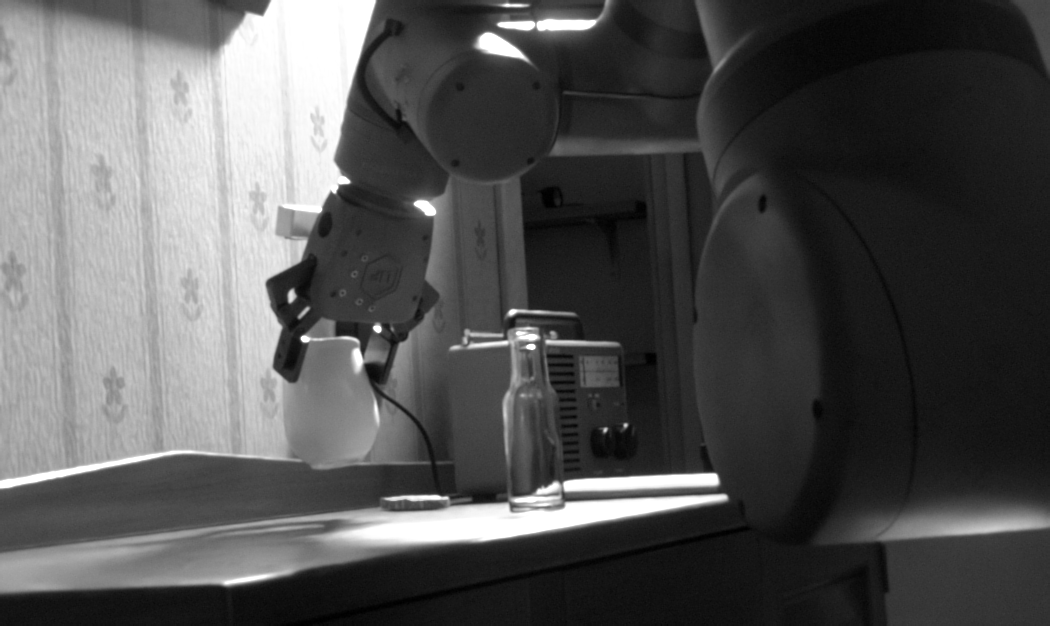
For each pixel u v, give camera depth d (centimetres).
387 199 181.3
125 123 186.6
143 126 189.2
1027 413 89.2
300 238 184.9
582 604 148.0
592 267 369.5
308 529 165.5
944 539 328.4
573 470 220.9
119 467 173.8
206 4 201.1
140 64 189.6
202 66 199.5
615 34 164.2
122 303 183.9
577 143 167.6
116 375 182.2
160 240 190.3
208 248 197.9
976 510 91.9
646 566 160.7
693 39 161.3
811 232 88.7
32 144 173.6
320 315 180.4
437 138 160.0
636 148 169.9
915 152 91.9
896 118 92.8
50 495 164.7
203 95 199.3
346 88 226.8
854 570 219.3
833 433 87.4
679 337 346.7
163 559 129.8
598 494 192.0
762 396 92.9
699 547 172.8
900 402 87.4
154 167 190.4
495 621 134.1
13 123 171.4
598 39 166.0
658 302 350.0
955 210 90.6
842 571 214.5
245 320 203.1
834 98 94.0
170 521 180.2
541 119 161.6
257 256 206.3
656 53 162.6
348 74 227.5
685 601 168.5
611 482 192.9
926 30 94.7
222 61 203.0
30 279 171.8
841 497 88.9
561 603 144.4
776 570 192.7
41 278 173.2
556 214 357.6
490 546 130.6
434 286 243.4
